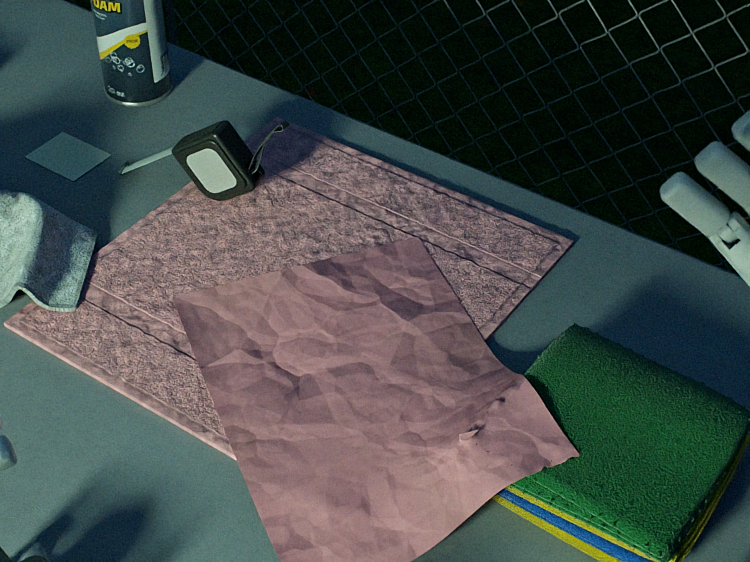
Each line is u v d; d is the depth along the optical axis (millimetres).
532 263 1001
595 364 856
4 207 990
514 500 806
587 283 990
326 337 935
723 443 807
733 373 917
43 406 886
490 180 1090
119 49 1129
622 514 766
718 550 798
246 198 1061
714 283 991
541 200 1069
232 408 880
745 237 519
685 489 783
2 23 1284
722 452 803
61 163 1102
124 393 893
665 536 757
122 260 1000
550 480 786
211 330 939
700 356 929
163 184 1082
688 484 786
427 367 912
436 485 809
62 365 917
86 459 850
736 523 814
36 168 1098
